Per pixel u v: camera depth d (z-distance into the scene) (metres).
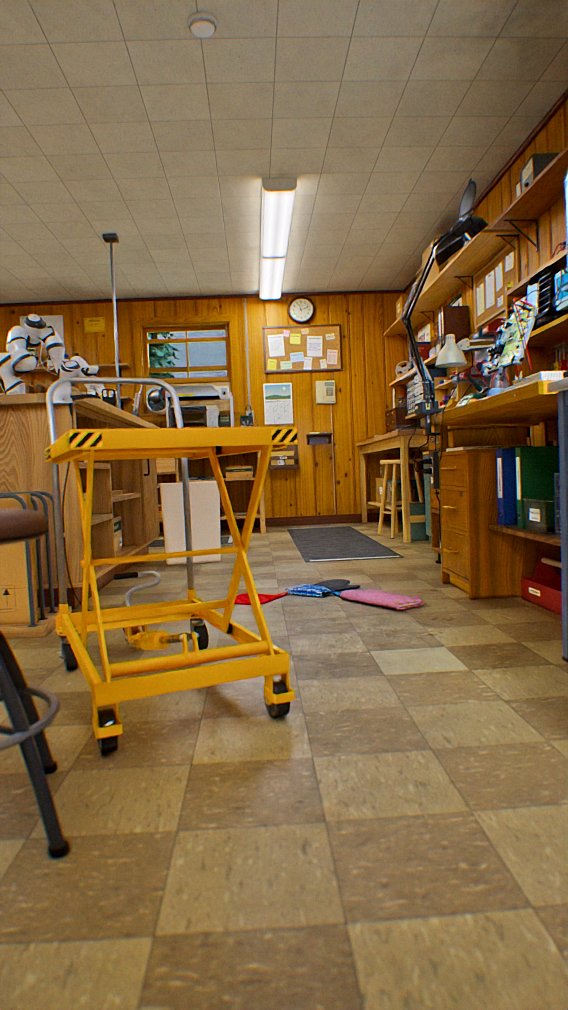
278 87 2.890
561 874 0.826
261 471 1.415
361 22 2.471
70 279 5.571
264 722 1.396
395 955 0.701
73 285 5.748
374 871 0.855
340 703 1.490
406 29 2.520
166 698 1.572
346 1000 0.641
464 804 1.016
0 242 4.616
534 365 2.960
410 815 0.992
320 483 6.449
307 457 6.431
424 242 5.029
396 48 2.639
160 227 4.499
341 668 1.754
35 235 4.522
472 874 0.838
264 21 2.444
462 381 4.367
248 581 1.509
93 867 0.888
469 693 1.516
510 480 2.461
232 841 0.942
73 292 5.964
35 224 4.326
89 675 1.312
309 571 3.473
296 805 1.039
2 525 0.897
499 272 3.938
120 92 2.868
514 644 1.907
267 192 3.849
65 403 1.966
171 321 6.285
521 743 1.229
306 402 6.403
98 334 6.279
